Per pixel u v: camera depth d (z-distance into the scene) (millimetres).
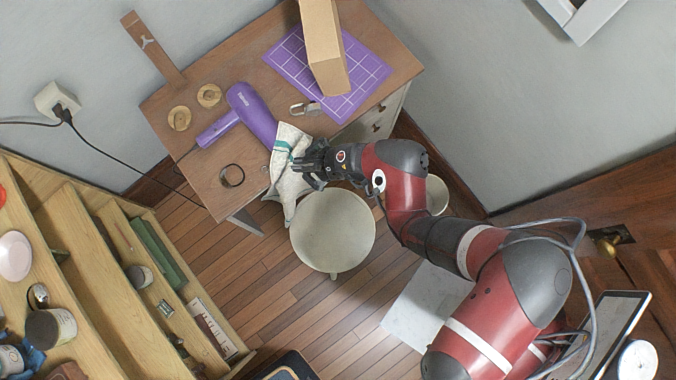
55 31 786
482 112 1190
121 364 1108
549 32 753
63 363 800
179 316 1422
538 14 745
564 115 880
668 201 733
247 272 1862
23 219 845
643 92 636
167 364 1111
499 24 868
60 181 1158
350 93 1200
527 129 1047
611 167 841
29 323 723
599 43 658
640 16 543
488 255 579
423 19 1119
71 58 889
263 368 1802
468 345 495
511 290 504
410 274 1863
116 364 811
